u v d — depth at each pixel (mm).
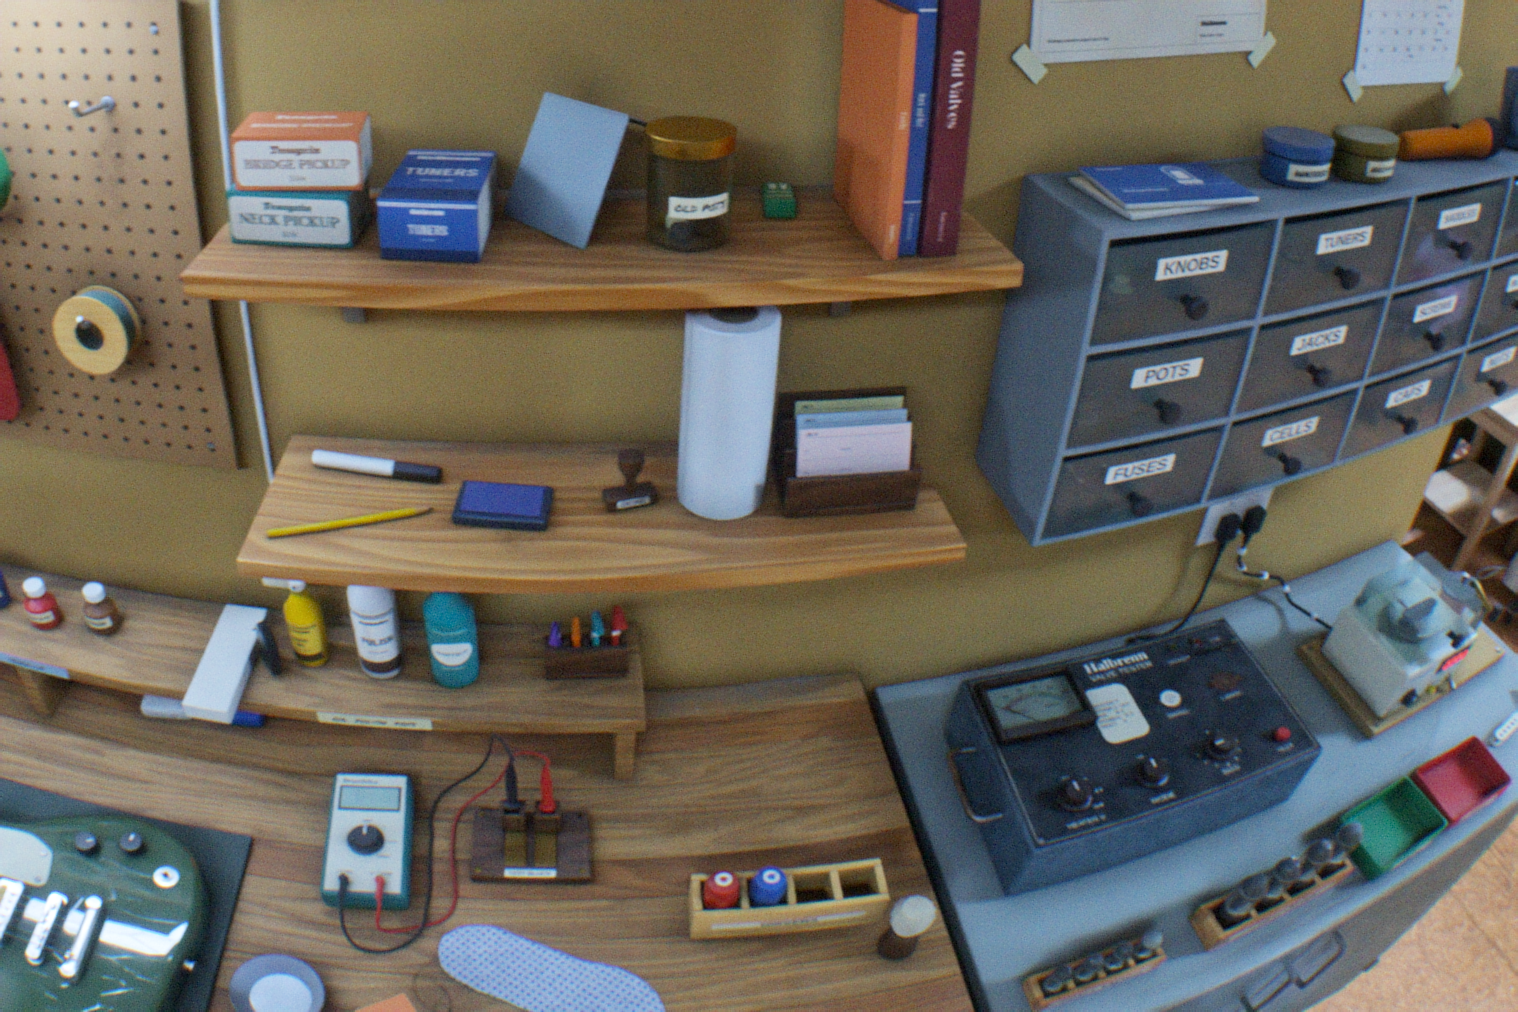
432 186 683
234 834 662
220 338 839
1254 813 589
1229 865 541
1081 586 933
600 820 733
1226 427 726
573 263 664
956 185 650
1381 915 467
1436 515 1812
